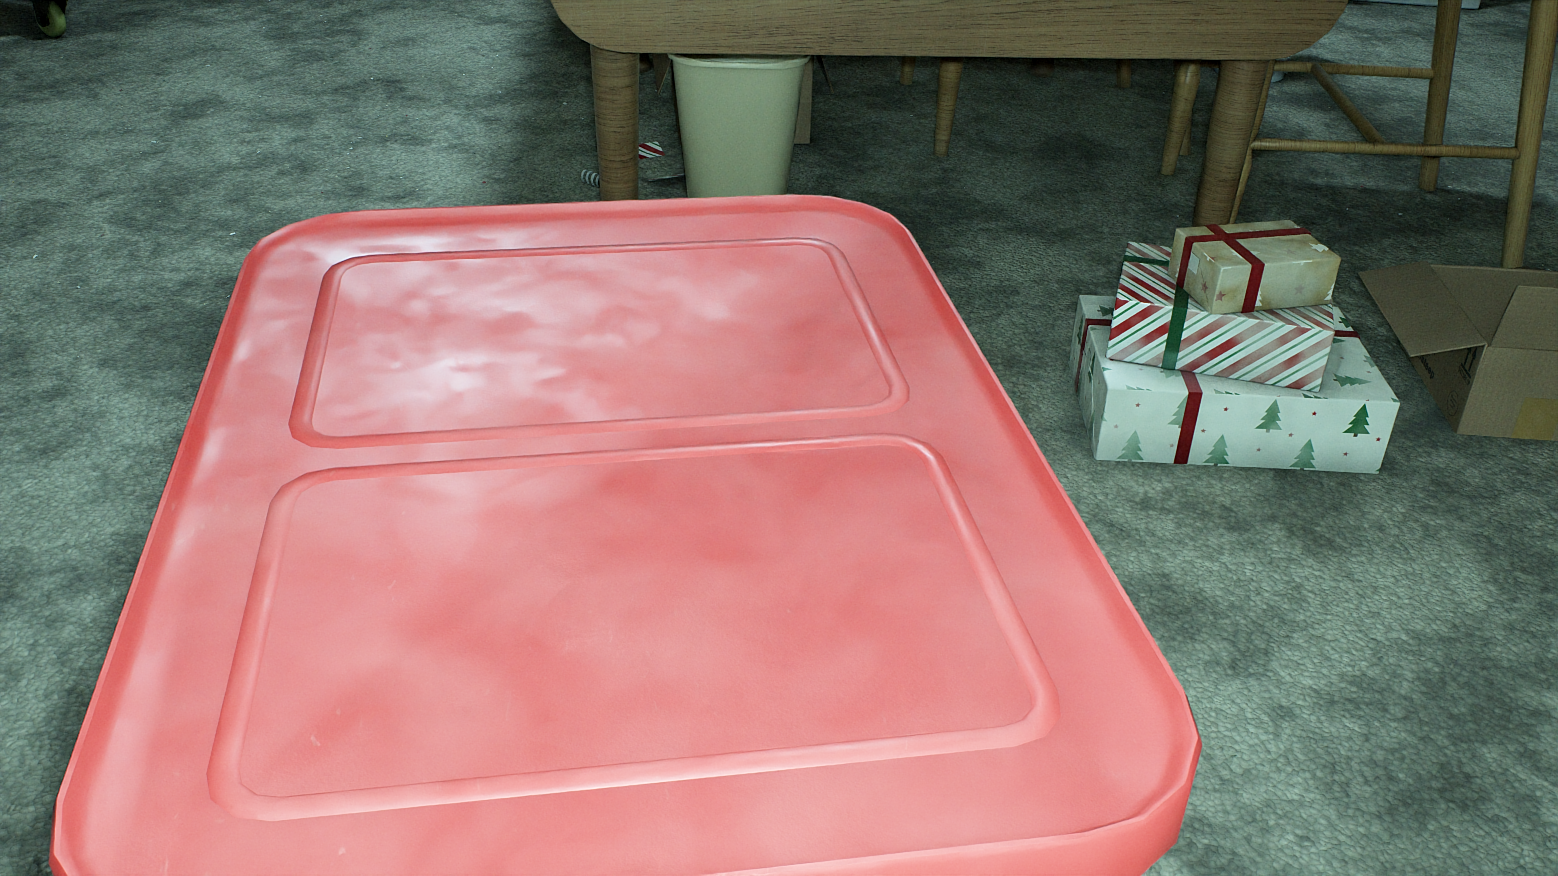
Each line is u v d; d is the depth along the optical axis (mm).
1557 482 1642
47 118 2497
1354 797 1213
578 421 541
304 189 2261
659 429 538
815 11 1683
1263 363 1608
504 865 359
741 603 451
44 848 1123
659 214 710
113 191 2231
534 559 467
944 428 545
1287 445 1632
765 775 388
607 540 477
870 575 465
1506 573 1491
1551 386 1685
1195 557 1497
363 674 418
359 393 554
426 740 395
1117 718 412
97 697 397
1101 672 428
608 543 476
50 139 2412
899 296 641
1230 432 1626
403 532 478
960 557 475
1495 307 1879
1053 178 2399
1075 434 1700
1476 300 1876
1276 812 1196
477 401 552
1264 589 1454
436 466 510
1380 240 2222
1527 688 1338
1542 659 1374
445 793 377
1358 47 3113
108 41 2879
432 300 623
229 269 2009
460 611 443
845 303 633
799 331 609
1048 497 504
